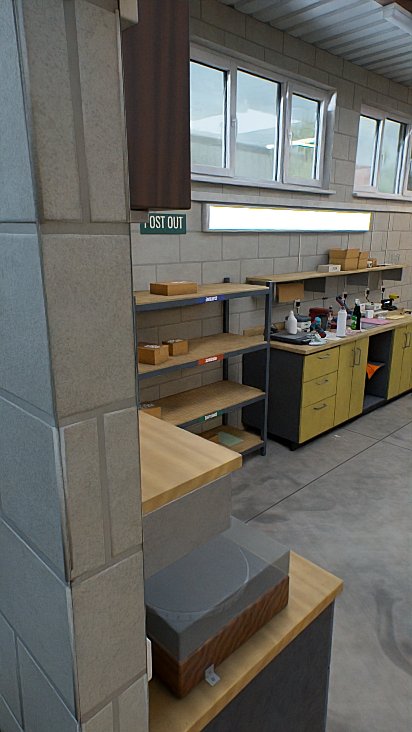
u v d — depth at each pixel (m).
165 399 3.655
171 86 0.691
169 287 3.064
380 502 3.306
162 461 0.887
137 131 0.666
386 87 5.043
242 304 4.140
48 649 0.731
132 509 0.677
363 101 4.899
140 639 0.742
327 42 4.067
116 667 0.717
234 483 3.539
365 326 4.638
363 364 4.507
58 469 0.582
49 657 0.734
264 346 3.688
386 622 2.307
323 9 3.482
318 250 4.778
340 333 4.195
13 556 0.773
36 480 0.646
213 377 4.064
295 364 3.866
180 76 0.698
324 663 1.317
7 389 0.659
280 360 3.970
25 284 0.555
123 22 0.550
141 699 0.771
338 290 5.190
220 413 3.478
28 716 0.864
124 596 0.700
